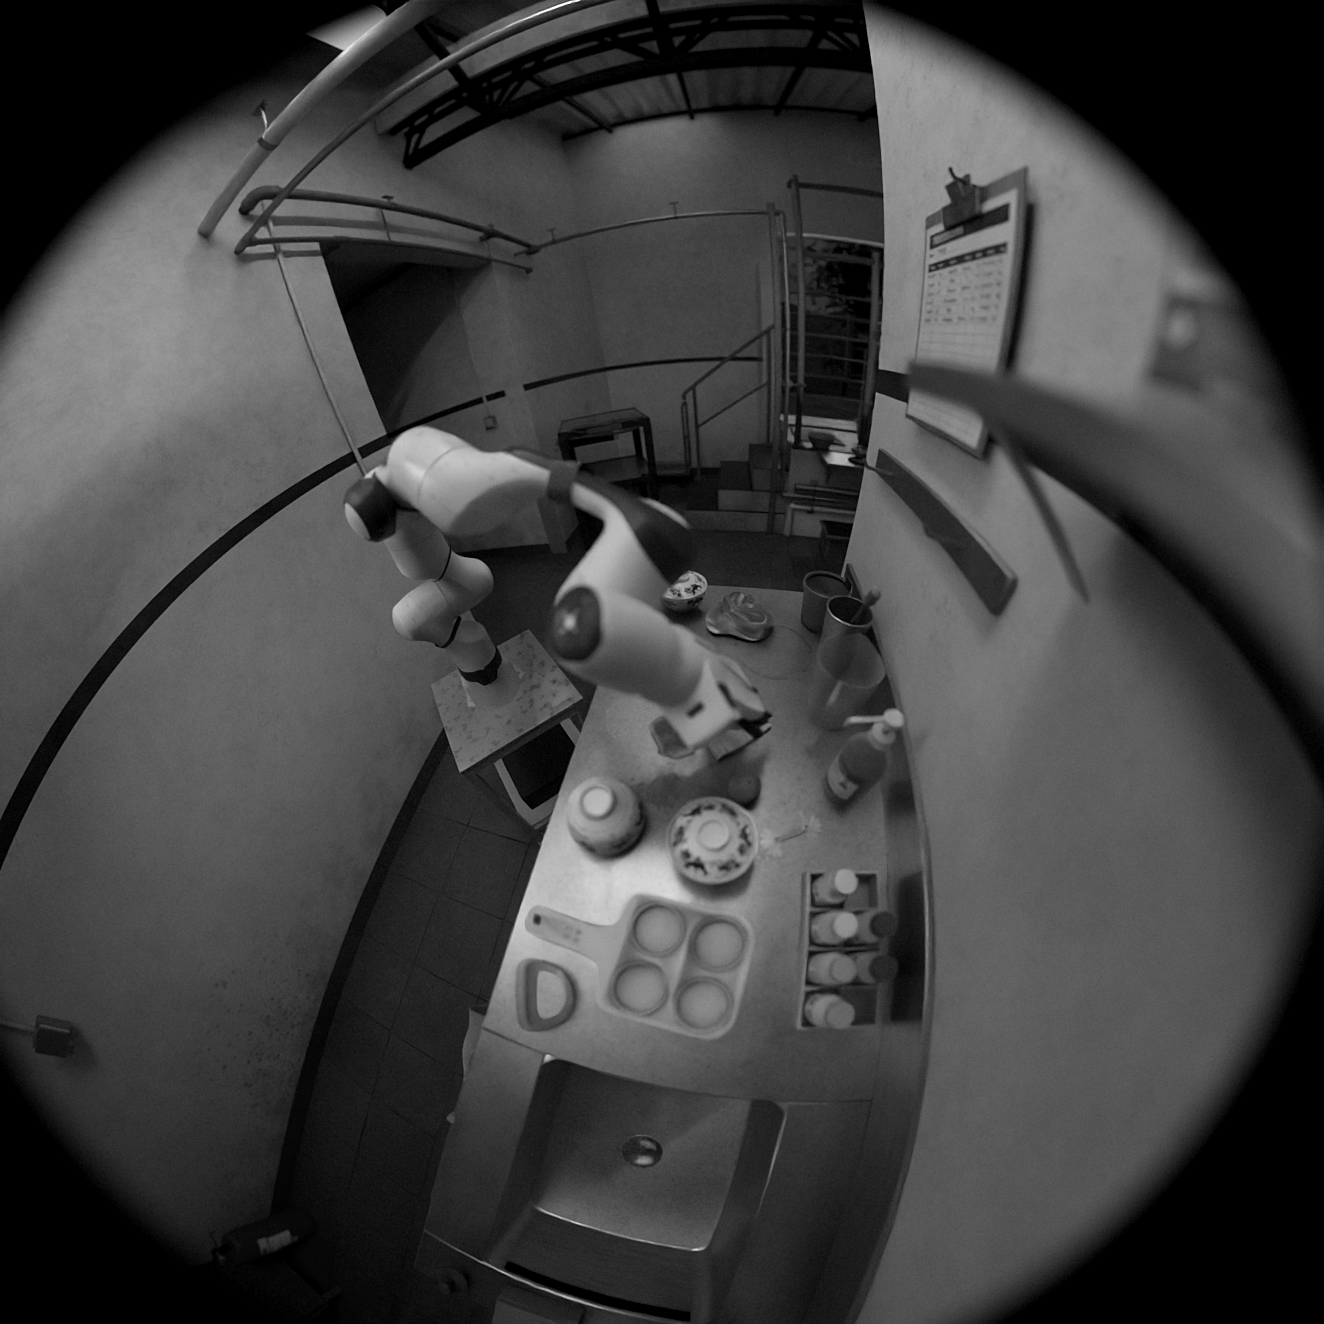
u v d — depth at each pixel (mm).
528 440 2184
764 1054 300
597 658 292
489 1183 193
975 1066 131
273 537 768
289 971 771
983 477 249
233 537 636
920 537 416
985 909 214
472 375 1811
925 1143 118
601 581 353
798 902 422
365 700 1247
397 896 1270
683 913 429
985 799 258
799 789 530
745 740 593
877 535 580
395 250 688
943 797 338
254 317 390
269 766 840
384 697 1345
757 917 421
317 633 1002
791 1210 140
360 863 1201
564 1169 289
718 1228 182
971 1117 98
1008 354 146
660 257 1983
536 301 1683
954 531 311
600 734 654
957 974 216
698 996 364
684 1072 301
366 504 380
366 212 444
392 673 1378
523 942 437
